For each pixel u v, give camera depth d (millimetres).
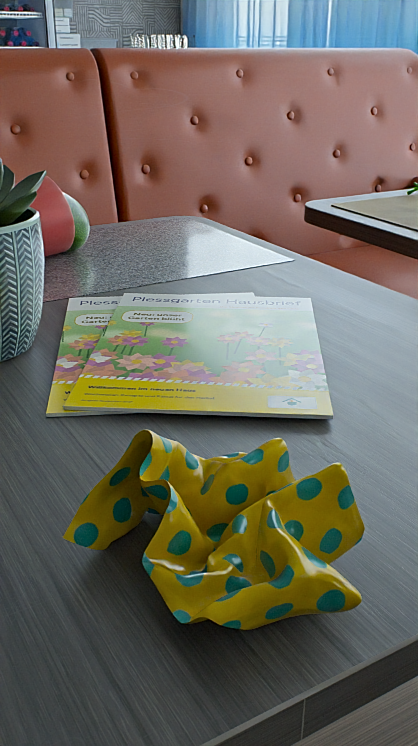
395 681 364
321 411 561
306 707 331
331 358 675
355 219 1205
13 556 414
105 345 680
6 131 1679
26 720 314
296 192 2101
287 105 2041
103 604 379
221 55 1939
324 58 2093
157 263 956
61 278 894
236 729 311
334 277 908
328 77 2101
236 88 1953
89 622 367
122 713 318
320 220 1273
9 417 566
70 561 410
